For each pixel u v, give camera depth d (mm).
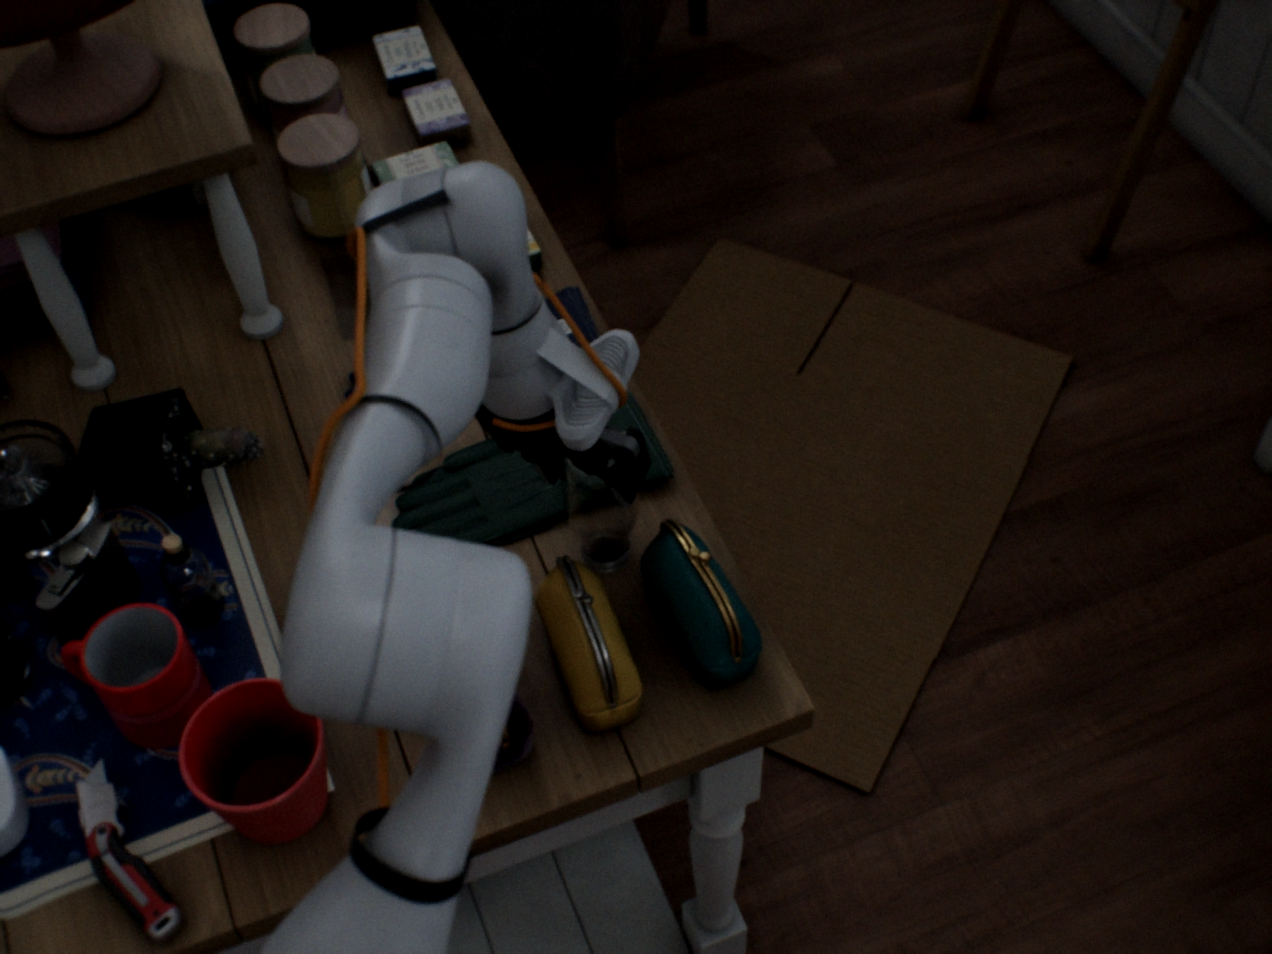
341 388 1424
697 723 1187
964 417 2379
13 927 1098
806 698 1197
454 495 1327
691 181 2767
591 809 1170
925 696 2075
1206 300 2532
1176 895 1878
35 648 1252
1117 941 1844
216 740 1123
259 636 1252
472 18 2329
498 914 1704
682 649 1219
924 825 1954
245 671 1231
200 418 1407
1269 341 2468
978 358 2456
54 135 1280
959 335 2490
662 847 1950
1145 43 2824
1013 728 2038
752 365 2466
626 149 2830
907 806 1972
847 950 1853
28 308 1457
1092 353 2465
